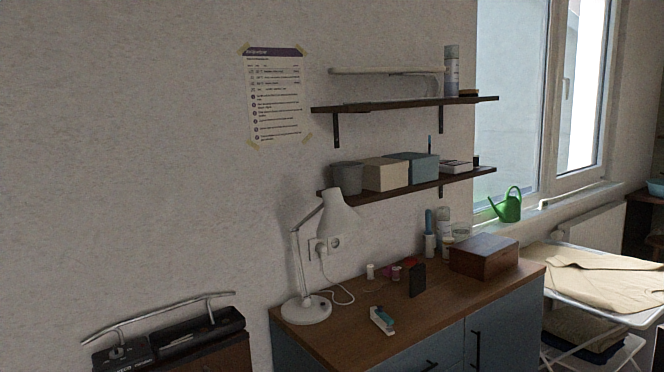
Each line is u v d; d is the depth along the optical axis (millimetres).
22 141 928
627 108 2842
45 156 957
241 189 1256
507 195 2089
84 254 1035
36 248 974
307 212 1412
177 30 1081
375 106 1240
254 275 1329
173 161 1126
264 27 1220
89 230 1033
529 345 1594
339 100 1418
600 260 1968
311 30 1313
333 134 1425
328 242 1472
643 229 3254
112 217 1059
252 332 1357
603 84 2701
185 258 1188
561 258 1970
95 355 1034
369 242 1605
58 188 981
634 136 2991
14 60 898
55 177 974
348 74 1310
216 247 1238
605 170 2893
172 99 1100
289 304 1345
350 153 1482
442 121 1733
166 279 1165
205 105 1154
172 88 1096
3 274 945
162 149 1105
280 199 1342
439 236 1738
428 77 1655
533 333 1598
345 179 1299
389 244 1672
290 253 1397
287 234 1378
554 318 1902
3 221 930
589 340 1642
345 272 1556
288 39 1271
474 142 1969
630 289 1695
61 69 949
